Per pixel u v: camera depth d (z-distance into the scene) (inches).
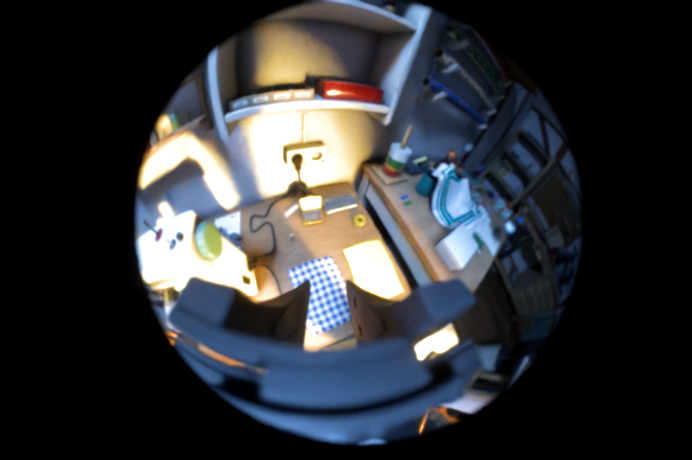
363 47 7.97
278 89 8.52
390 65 8.37
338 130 16.66
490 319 41.07
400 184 21.52
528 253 44.87
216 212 16.16
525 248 46.85
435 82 11.33
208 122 6.86
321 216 20.10
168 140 3.63
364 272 17.01
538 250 30.59
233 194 16.01
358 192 28.49
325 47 7.04
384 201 22.11
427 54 9.31
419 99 15.69
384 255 18.89
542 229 35.31
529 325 29.44
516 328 35.32
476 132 28.16
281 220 18.40
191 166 8.90
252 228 16.60
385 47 7.42
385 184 20.62
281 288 13.69
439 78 13.00
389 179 20.67
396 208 18.37
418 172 24.00
